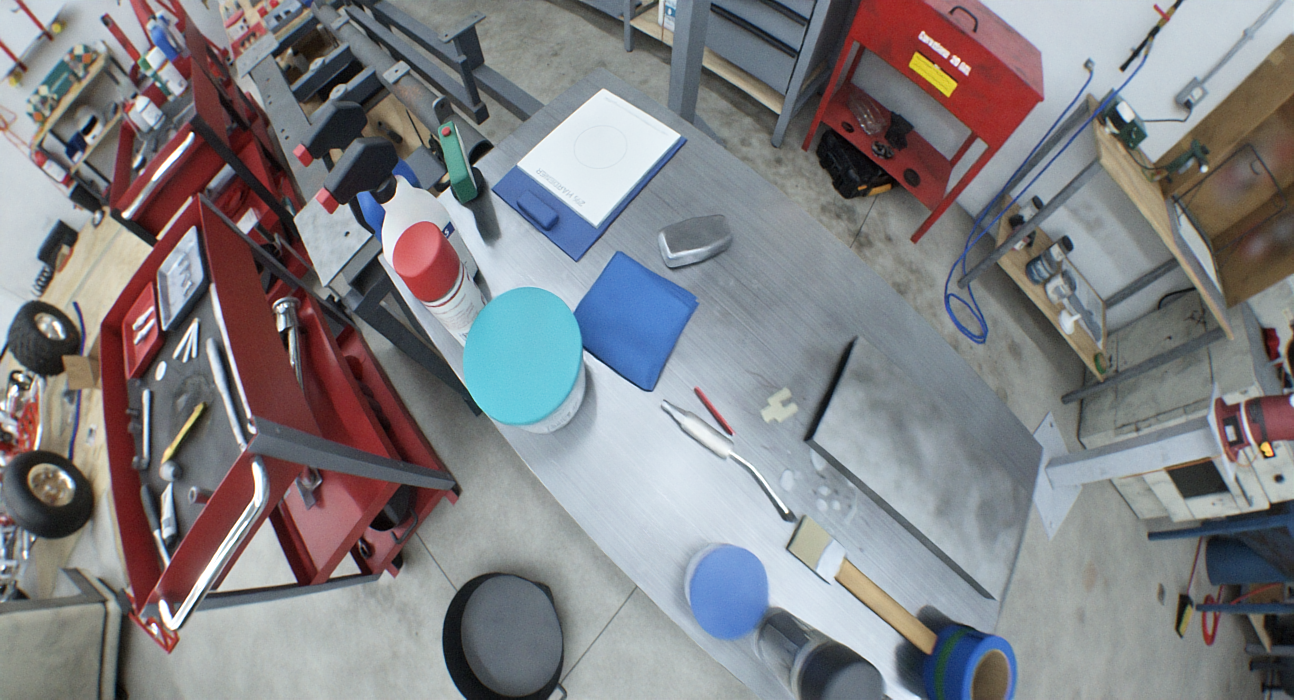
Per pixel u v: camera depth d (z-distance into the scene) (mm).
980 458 458
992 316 1585
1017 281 1361
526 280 565
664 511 459
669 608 417
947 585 421
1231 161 591
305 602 1015
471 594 1101
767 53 1532
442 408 1330
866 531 452
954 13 1012
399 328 803
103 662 596
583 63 2072
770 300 570
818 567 426
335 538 772
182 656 815
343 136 362
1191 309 884
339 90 851
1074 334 1271
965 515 426
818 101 2056
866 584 415
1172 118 750
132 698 662
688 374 524
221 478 438
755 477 477
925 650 379
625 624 1107
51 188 1235
